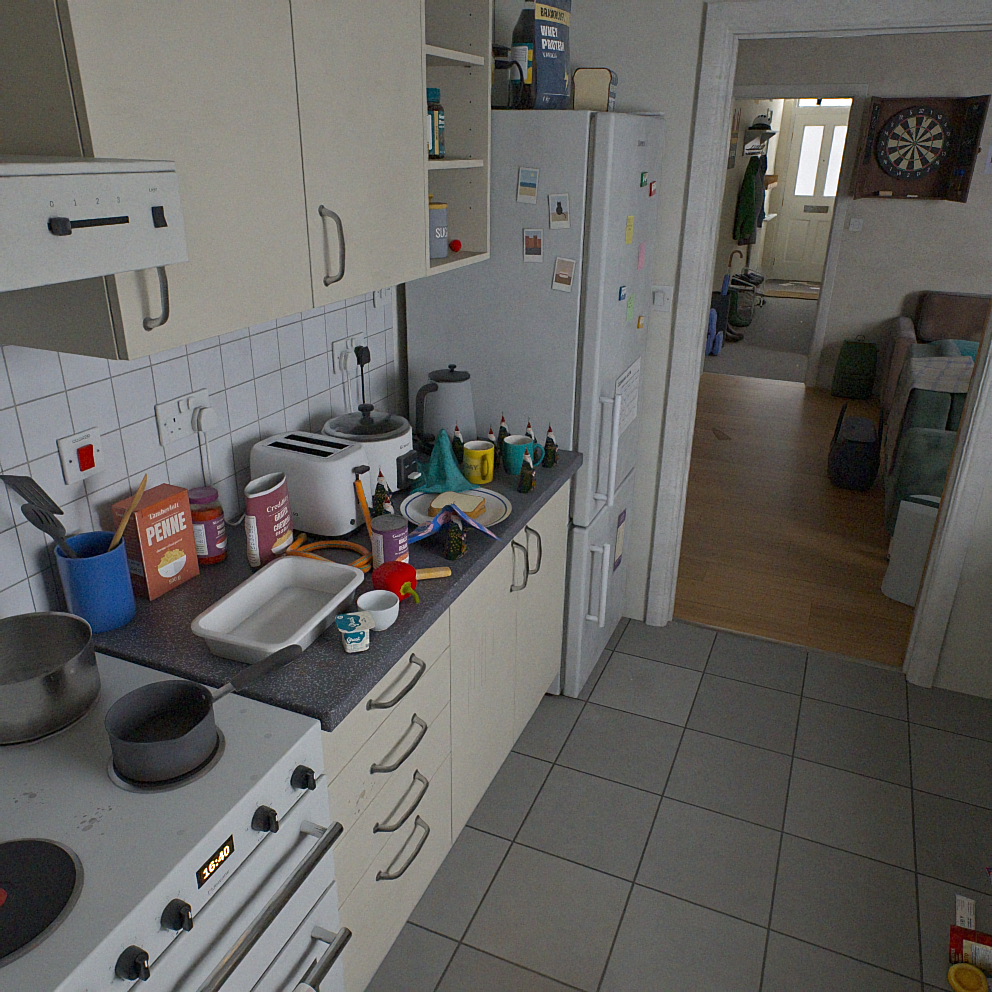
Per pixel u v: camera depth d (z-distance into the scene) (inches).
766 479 183.87
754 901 81.71
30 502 55.92
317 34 57.44
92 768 46.79
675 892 82.49
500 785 95.62
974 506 103.59
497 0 104.79
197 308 51.17
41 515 53.24
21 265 34.08
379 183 67.61
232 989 46.50
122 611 59.11
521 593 86.60
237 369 73.88
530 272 89.59
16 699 47.11
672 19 98.03
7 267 33.54
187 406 68.35
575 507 97.77
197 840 42.12
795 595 136.85
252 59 52.07
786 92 229.33
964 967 73.81
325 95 59.33
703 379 260.69
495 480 85.90
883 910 81.09
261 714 51.27
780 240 445.09
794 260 446.50
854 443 175.16
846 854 87.30
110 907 38.48
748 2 93.92
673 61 99.54
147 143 45.72
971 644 110.54
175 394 67.49
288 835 49.21
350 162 63.44
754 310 369.03
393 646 57.60
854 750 102.19
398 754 64.79
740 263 373.76
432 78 84.84
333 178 61.78
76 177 35.74
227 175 51.69
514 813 91.70
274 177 55.73
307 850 51.60
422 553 70.54
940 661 112.97
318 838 52.63
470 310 93.94
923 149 220.46
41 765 46.97
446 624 69.33
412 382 100.31
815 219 435.08
